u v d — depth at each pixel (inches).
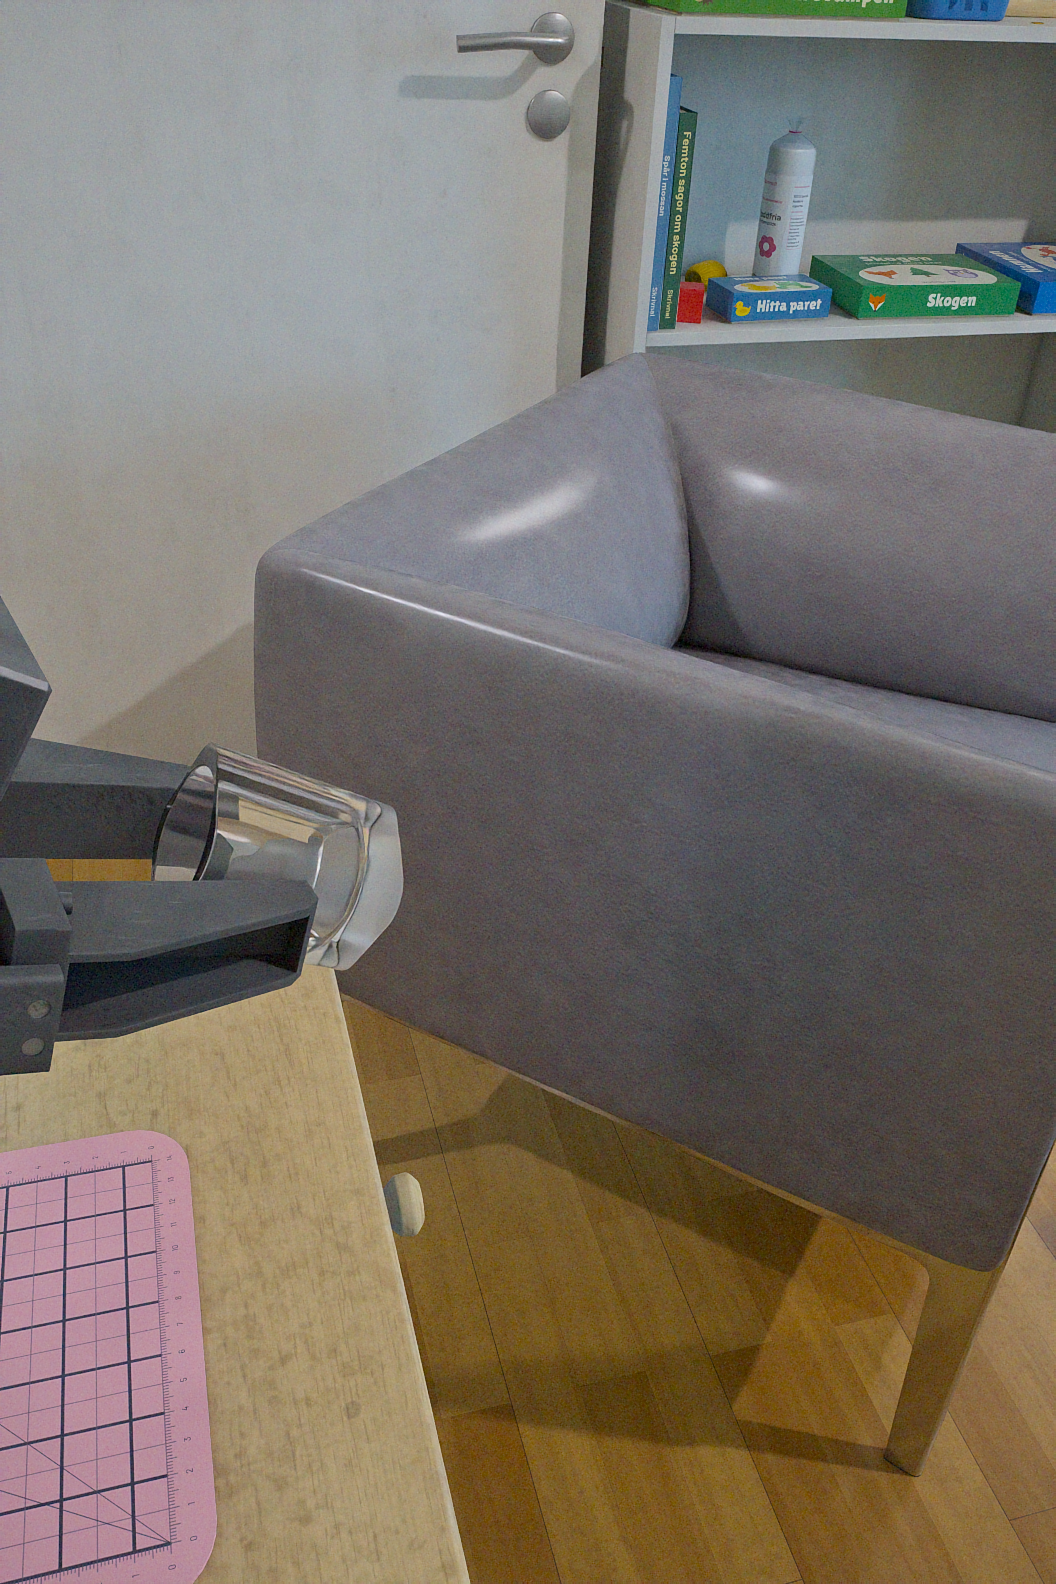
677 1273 53.06
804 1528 45.00
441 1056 62.25
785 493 53.84
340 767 42.47
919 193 72.71
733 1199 56.18
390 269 60.64
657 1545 44.33
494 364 64.44
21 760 15.39
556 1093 46.34
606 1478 46.12
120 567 65.19
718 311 64.92
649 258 60.03
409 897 43.80
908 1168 38.84
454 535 44.47
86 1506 19.15
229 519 65.28
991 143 72.20
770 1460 46.90
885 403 54.60
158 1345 21.28
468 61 56.68
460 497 45.70
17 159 54.30
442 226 60.19
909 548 52.14
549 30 56.55
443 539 44.10
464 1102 59.98
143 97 54.25
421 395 64.34
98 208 56.09
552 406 52.69
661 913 38.57
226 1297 22.14
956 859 33.02
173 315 59.28
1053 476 51.18
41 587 64.69
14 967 11.46
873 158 70.94
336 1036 27.21
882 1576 43.82
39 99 53.33
